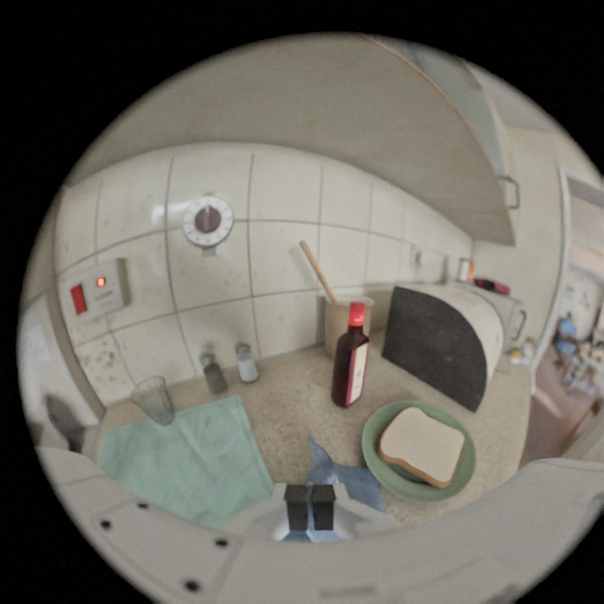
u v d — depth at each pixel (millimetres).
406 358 390
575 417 875
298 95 80
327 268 412
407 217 480
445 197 397
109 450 117
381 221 435
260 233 293
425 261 568
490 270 830
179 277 239
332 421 272
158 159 102
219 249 262
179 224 197
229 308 322
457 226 688
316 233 356
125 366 215
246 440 224
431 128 122
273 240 313
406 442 209
